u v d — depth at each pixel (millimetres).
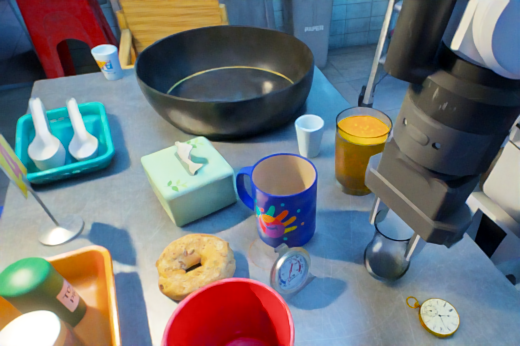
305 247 480
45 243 462
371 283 445
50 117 631
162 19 1100
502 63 211
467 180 316
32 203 515
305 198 418
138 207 518
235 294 339
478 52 229
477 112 249
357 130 498
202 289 322
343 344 390
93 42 1751
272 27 2287
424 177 313
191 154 506
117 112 687
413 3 231
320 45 2304
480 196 800
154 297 420
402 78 263
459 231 331
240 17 2189
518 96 251
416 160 294
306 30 2196
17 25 2749
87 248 416
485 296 439
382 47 1870
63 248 463
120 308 409
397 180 346
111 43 2044
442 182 308
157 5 1071
